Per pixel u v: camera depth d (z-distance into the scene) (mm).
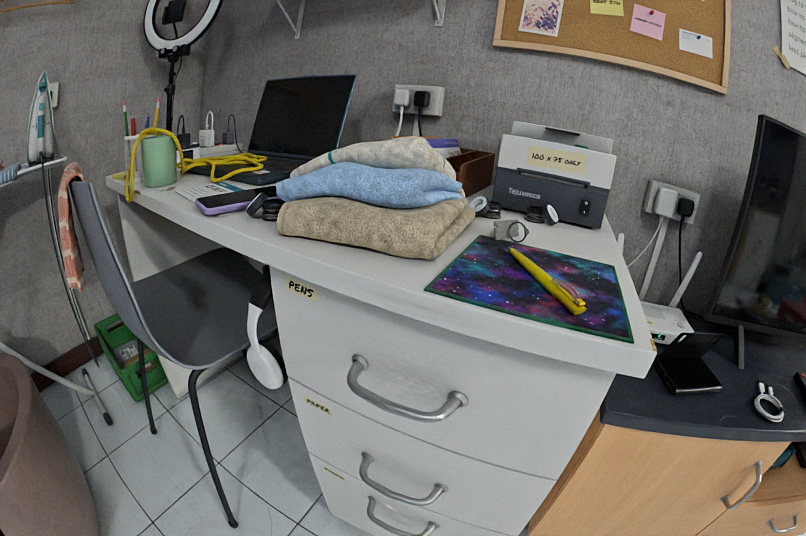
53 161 347
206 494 512
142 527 313
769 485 395
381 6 746
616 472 429
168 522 376
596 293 281
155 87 833
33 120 284
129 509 331
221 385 887
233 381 923
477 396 297
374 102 835
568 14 616
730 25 484
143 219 609
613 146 686
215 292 677
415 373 313
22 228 374
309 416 414
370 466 406
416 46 756
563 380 263
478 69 729
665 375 453
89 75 522
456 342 286
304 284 328
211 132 726
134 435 547
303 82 710
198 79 1021
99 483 327
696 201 623
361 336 322
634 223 718
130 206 561
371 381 339
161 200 369
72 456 244
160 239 674
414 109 771
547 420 281
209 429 709
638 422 384
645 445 398
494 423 302
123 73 666
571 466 486
